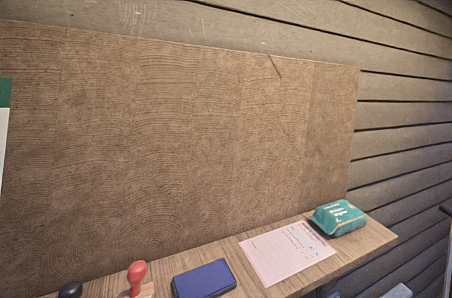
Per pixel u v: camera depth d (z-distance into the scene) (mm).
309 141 788
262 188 700
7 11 425
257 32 698
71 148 458
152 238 546
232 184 647
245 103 653
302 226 724
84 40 459
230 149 637
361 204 1017
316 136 804
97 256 491
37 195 436
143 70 516
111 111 489
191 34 598
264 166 699
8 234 418
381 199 1095
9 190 416
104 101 482
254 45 695
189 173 582
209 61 592
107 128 487
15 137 416
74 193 465
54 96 440
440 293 1526
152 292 456
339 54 888
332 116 839
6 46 403
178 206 573
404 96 1146
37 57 425
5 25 401
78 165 465
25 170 425
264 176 701
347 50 911
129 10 524
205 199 608
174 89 552
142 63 514
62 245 460
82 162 468
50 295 450
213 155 613
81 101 462
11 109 411
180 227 579
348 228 705
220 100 614
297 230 704
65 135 452
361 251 652
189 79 569
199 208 601
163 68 537
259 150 686
